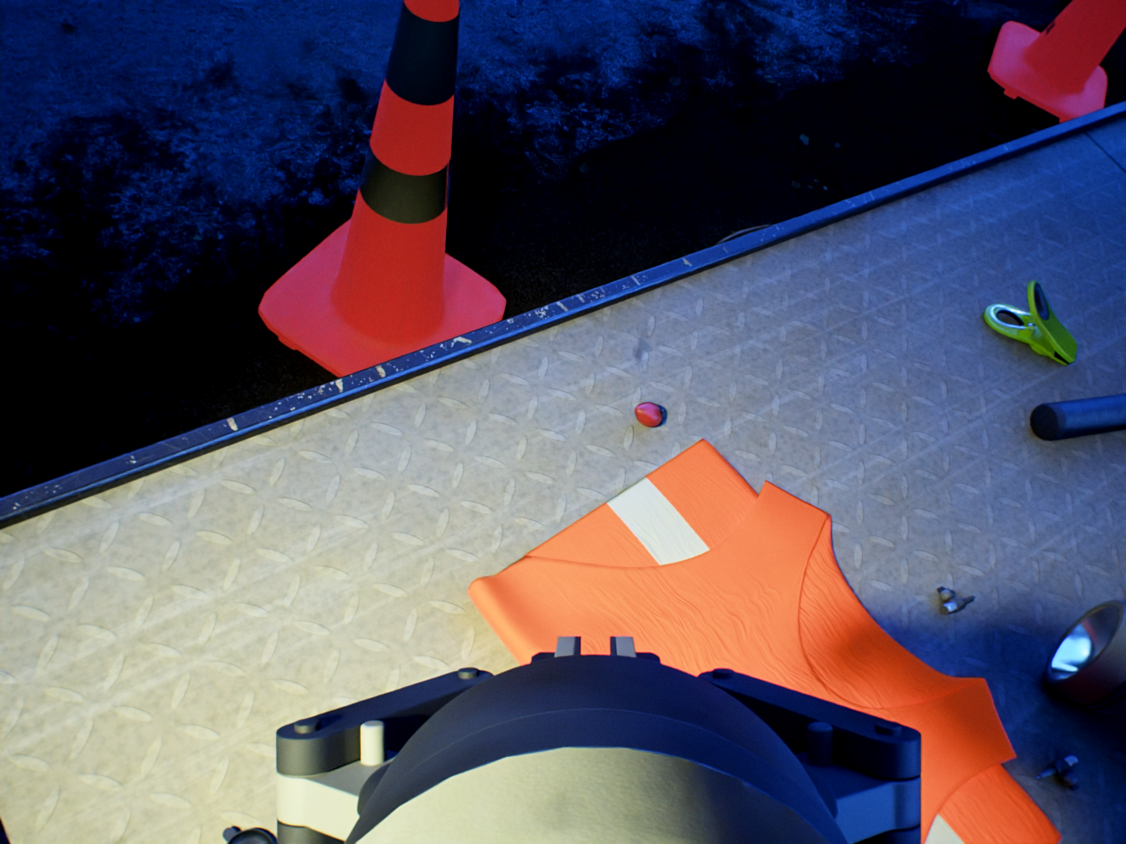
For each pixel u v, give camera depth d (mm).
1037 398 1035
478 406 844
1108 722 844
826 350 990
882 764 183
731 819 93
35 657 648
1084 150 1316
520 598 743
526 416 852
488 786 99
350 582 732
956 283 1100
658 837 84
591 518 812
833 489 899
